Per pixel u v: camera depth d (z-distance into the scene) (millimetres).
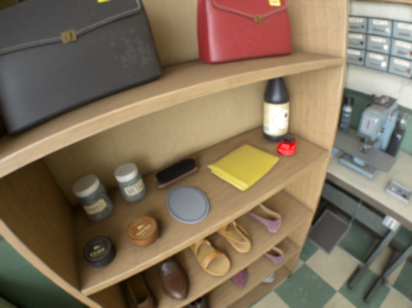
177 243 408
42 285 566
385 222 707
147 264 377
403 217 593
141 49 297
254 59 434
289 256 928
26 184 299
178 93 265
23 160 184
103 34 249
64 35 212
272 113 640
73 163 485
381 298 887
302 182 789
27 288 528
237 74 304
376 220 997
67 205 487
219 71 340
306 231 871
